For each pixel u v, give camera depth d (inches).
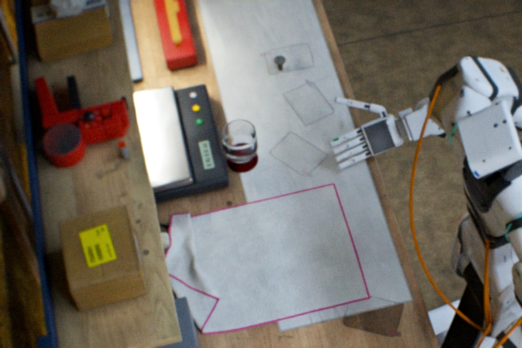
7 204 79.44
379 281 95.34
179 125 100.93
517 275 75.70
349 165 101.94
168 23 109.03
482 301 92.97
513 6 161.91
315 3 113.27
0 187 77.55
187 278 95.33
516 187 76.21
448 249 138.89
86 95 83.22
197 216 98.84
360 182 100.92
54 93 83.36
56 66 84.88
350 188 100.55
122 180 78.86
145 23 111.84
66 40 84.56
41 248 73.90
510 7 161.79
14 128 93.22
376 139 100.53
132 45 109.23
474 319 96.95
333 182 100.90
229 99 106.18
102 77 84.19
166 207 99.42
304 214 98.95
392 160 146.27
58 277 74.48
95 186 78.58
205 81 107.48
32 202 75.93
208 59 109.05
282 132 103.99
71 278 70.80
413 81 153.70
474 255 92.38
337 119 104.85
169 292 73.90
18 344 75.00
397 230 98.19
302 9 112.74
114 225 73.02
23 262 84.50
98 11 86.24
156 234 76.38
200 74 107.98
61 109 82.48
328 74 107.91
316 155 102.54
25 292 82.48
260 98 106.24
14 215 80.96
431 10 161.24
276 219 98.65
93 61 85.11
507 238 77.12
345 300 94.24
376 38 158.09
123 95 83.18
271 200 99.75
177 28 108.48
